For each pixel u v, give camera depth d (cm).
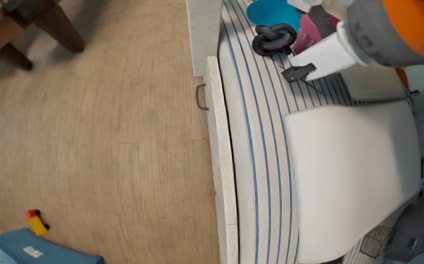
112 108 84.6
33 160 75.6
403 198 18.1
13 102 89.2
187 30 100.2
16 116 85.1
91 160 76.6
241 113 31.0
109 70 92.0
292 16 30.3
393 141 23.7
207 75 49.5
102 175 74.4
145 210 69.7
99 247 61.3
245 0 40.9
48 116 84.2
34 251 35.0
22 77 96.6
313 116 24.4
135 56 94.4
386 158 22.9
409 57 5.4
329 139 22.6
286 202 25.1
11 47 64.2
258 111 29.9
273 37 26.5
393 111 25.9
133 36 100.2
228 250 29.2
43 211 65.5
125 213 68.9
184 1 112.9
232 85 34.3
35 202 66.9
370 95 26.8
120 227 66.4
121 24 105.5
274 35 26.0
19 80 96.0
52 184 71.7
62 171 74.4
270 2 29.8
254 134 29.2
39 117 84.2
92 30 106.0
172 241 64.8
